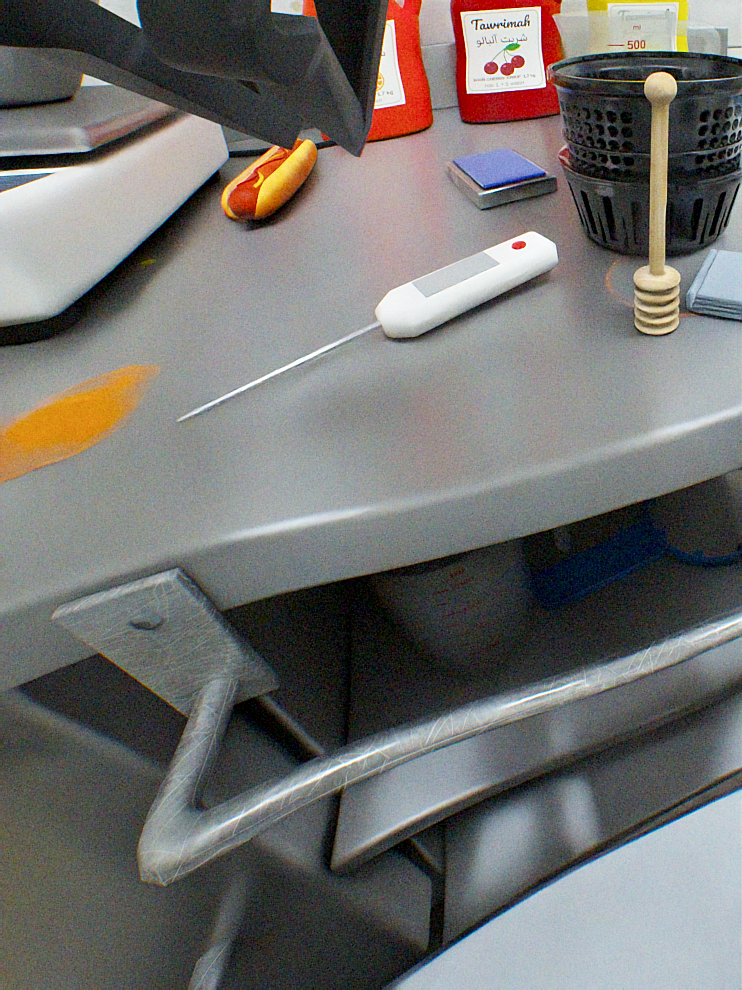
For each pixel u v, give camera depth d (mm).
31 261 216
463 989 137
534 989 137
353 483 170
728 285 266
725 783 688
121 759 193
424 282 253
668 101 205
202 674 159
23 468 165
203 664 157
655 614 473
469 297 254
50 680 172
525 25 548
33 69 297
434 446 188
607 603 483
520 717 163
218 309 260
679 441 201
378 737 151
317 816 310
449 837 529
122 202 284
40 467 166
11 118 271
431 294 244
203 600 148
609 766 595
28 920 209
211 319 252
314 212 377
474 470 179
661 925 146
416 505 167
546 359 234
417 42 534
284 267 302
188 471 167
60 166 261
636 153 275
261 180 354
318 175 452
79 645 140
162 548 141
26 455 170
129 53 91
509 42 551
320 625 381
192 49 66
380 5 105
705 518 572
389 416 199
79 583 132
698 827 164
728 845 160
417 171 452
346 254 318
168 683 155
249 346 233
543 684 170
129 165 296
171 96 103
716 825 165
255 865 263
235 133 573
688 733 632
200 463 170
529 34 555
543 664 426
